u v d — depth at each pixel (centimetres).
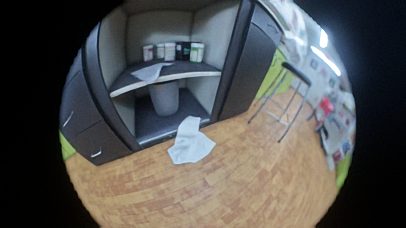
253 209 32.7
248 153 58.8
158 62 44.5
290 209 26.3
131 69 35.5
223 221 28.1
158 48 44.5
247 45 29.7
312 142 83.5
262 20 17.9
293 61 186.3
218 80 49.3
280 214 26.1
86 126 12.5
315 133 108.5
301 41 105.9
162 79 29.3
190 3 19.9
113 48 15.8
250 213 31.0
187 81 87.7
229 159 54.1
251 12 14.7
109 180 25.4
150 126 54.1
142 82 25.2
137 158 42.5
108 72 18.0
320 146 82.7
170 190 36.4
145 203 27.2
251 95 67.4
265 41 30.2
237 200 37.1
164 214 26.3
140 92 68.8
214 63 46.5
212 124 71.2
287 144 70.6
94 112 14.2
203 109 73.7
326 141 77.5
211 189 40.6
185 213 29.4
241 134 69.4
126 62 41.0
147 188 33.4
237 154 57.3
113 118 23.5
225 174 47.4
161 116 61.4
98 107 15.6
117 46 19.1
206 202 35.3
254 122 82.2
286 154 62.0
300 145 73.2
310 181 39.6
